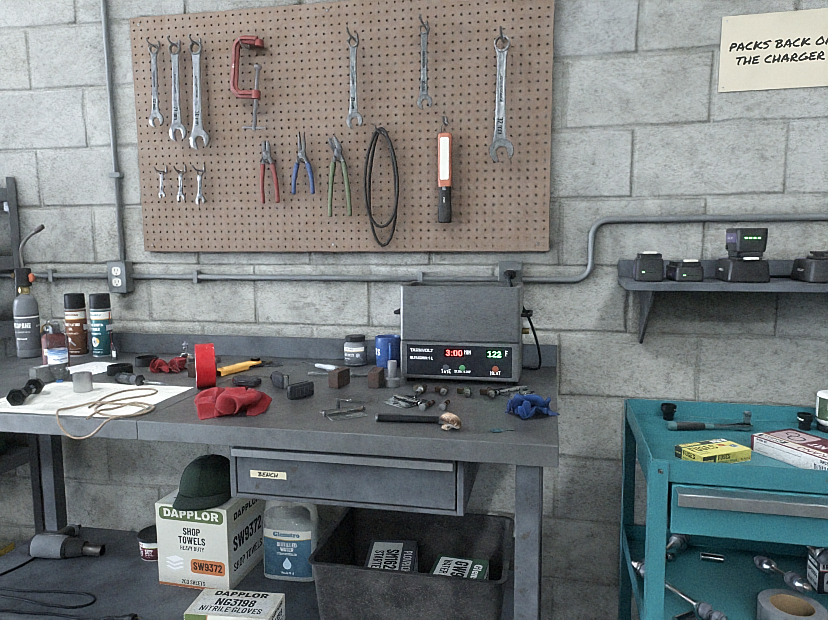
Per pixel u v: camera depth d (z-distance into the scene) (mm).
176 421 1433
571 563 2075
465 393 1615
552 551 2083
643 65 1851
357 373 1861
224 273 2206
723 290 1637
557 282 1961
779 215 1806
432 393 1664
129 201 2247
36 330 2193
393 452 1323
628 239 1916
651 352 1943
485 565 1834
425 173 1996
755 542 1654
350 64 1957
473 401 1582
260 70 2066
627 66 1860
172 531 1954
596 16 1861
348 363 2008
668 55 1835
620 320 1950
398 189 1981
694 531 1233
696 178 1859
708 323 1899
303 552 1969
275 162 2094
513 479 2081
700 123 1841
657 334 1936
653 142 1871
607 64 1871
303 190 2086
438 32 1936
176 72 2086
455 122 1958
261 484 1429
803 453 1286
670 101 1848
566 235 1952
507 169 1943
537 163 1922
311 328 2165
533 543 1320
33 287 2372
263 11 2041
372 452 1332
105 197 2264
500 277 1963
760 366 1884
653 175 1881
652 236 1901
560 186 1939
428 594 1621
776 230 1832
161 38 2123
